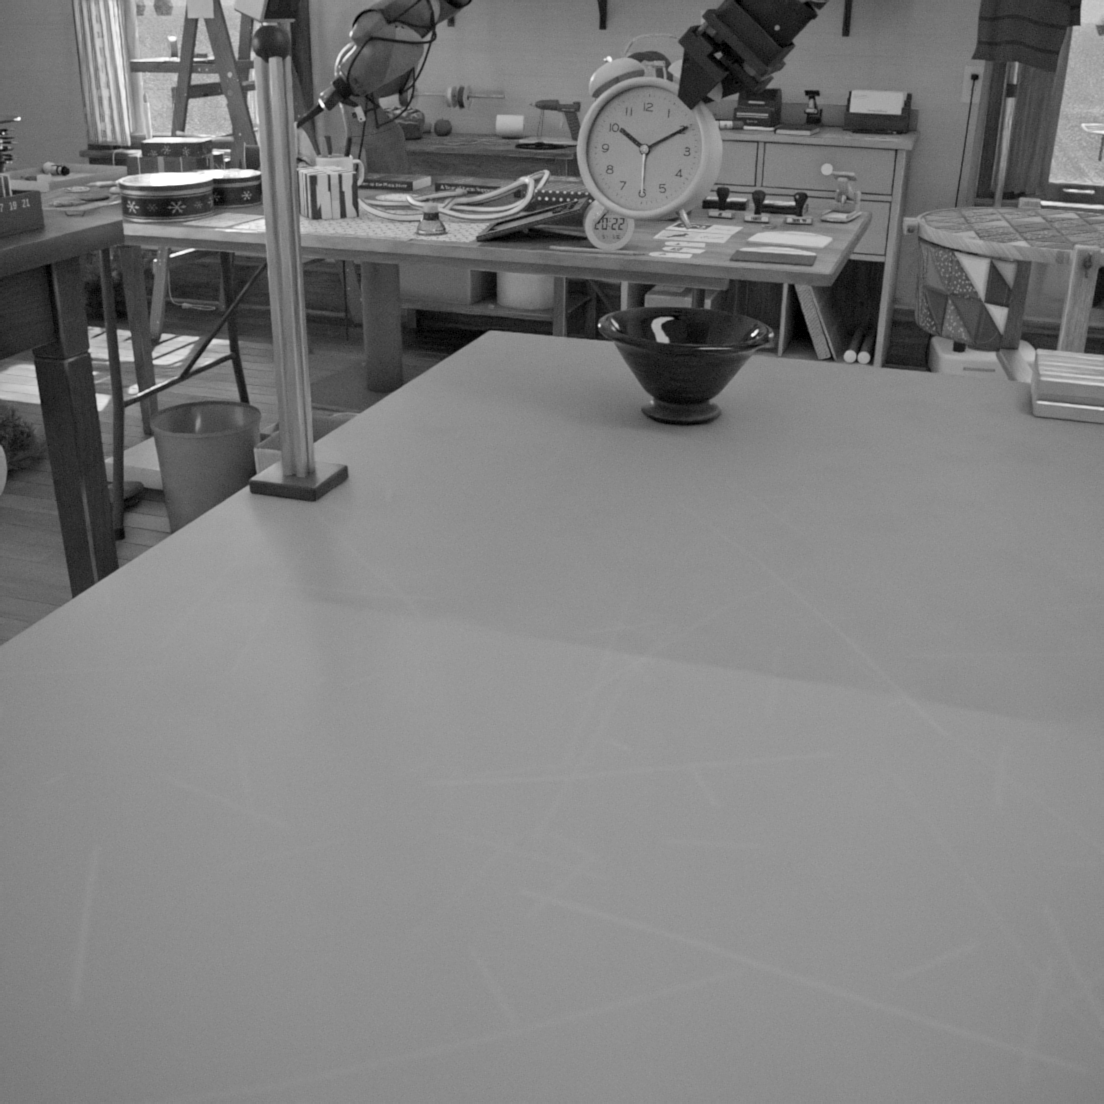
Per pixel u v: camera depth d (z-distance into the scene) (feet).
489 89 14.708
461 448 3.687
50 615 2.663
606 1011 1.640
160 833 1.975
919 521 3.219
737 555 3.005
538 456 3.632
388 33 9.854
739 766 2.176
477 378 4.366
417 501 3.296
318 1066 1.545
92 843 1.947
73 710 2.310
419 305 14.462
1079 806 2.074
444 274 14.426
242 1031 1.596
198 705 2.335
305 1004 1.642
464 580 2.855
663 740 2.250
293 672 2.456
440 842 1.968
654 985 1.685
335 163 9.238
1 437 11.525
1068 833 2.005
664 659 2.526
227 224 8.273
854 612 2.732
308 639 2.583
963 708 2.363
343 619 2.668
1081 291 6.483
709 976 1.702
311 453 3.358
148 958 1.715
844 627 2.666
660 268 7.278
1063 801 2.087
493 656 2.528
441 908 1.824
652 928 1.791
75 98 16.456
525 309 14.280
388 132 12.015
